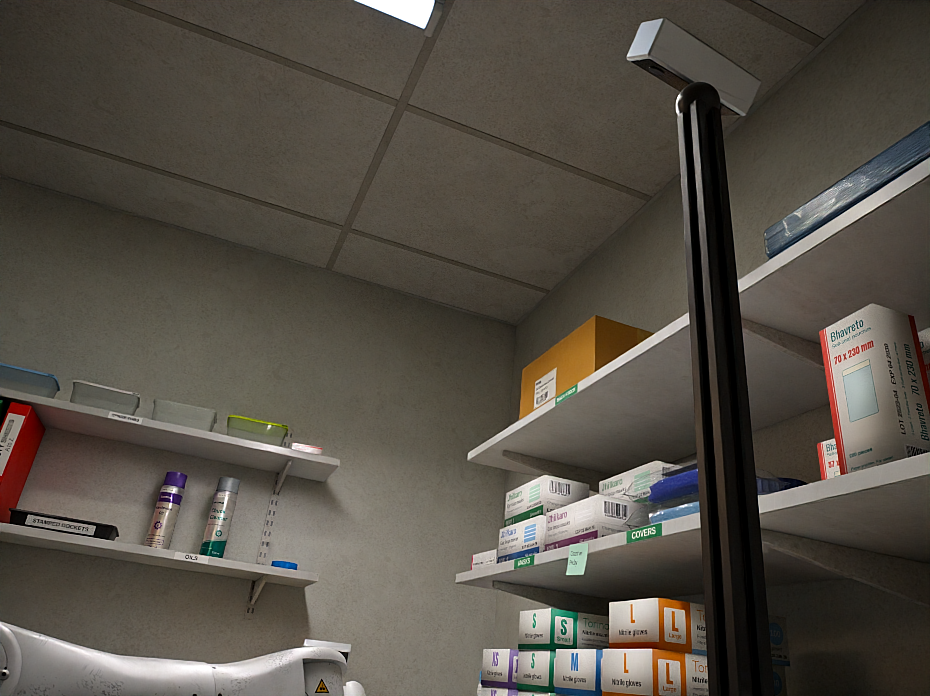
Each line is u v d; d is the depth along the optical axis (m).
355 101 1.745
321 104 1.766
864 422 0.727
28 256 2.122
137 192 2.186
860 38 1.368
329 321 2.437
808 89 1.477
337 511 2.191
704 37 1.474
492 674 1.331
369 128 1.827
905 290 0.868
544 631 1.202
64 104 1.853
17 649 0.480
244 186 2.105
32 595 1.794
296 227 2.276
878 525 0.775
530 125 1.760
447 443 2.432
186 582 1.948
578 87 1.633
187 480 2.054
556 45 1.532
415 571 2.214
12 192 2.178
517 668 1.285
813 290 0.889
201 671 0.567
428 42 1.556
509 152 1.857
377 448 2.325
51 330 2.066
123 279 2.210
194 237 2.361
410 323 2.562
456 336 2.618
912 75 1.224
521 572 1.344
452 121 1.771
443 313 2.636
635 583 1.331
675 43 0.429
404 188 2.039
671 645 0.927
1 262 2.084
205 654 1.897
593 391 1.256
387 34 1.550
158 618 1.887
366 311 2.510
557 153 1.842
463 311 2.672
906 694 0.959
